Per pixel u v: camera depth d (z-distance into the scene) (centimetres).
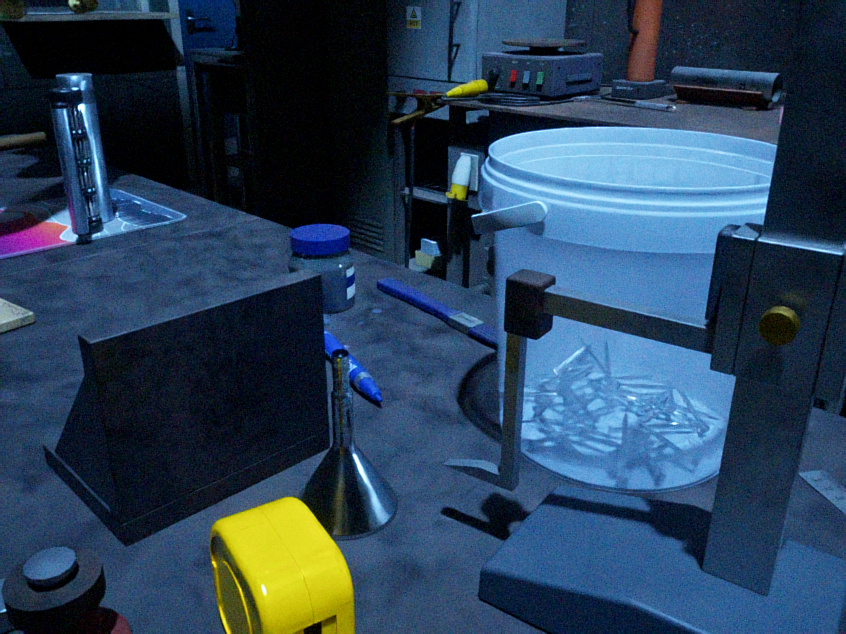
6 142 154.7
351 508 45.1
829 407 182.6
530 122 217.7
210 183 385.2
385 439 55.1
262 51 292.5
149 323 41.7
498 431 56.2
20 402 59.9
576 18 281.1
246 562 32.1
